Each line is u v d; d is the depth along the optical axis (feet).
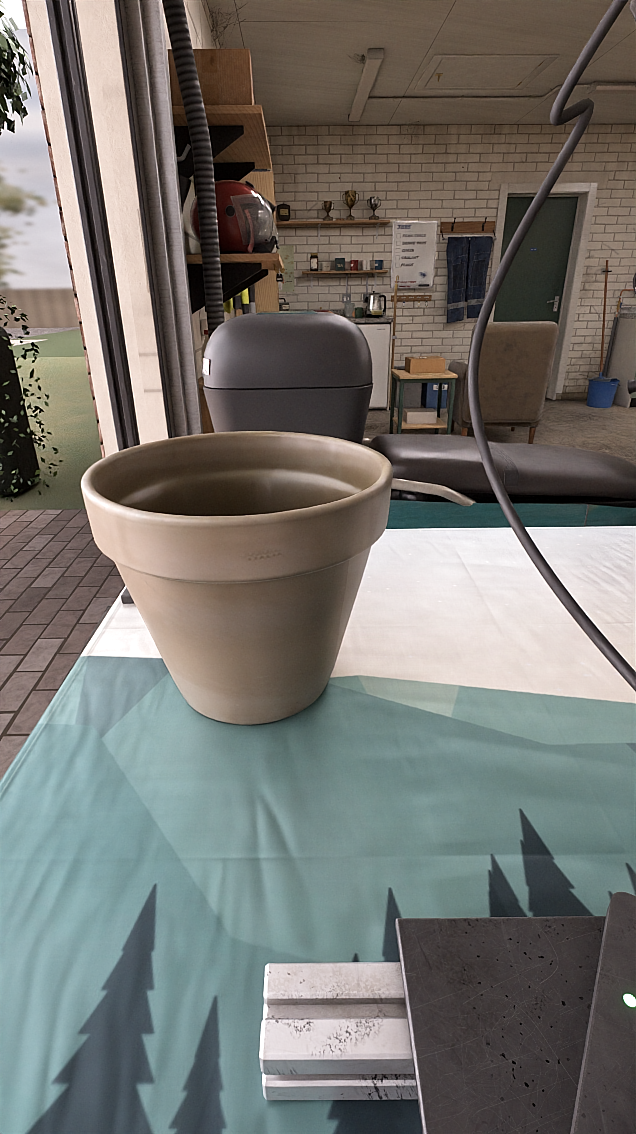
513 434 16.182
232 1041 0.933
